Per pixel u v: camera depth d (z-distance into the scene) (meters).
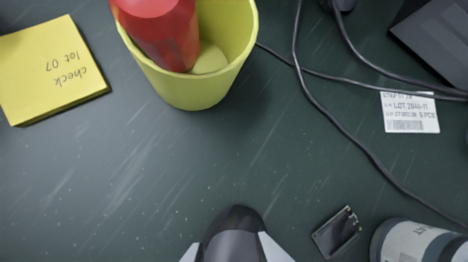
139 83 0.208
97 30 0.208
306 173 0.231
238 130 0.222
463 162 0.284
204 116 0.217
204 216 0.200
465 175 0.281
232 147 0.218
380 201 0.245
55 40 0.189
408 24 0.262
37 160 0.178
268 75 0.241
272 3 0.261
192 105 0.192
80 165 0.184
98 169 0.187
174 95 0.167
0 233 0.164
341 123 0.252
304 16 0.268
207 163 0.209
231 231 0.175
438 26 0.244
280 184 0.222
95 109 0.195
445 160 0.278
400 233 0.213
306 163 0.233
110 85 0.202
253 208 0.211
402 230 0.215
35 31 0.187
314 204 0.226
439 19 0.240
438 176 0.270
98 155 0.189
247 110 0.228
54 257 0.169
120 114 0.199
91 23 0.208
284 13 0.262
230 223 0.179
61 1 0.205
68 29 0.193
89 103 0.195
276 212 0.216
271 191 0.218
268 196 0.217
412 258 0.188
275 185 0.221
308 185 0.229
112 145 0.193
